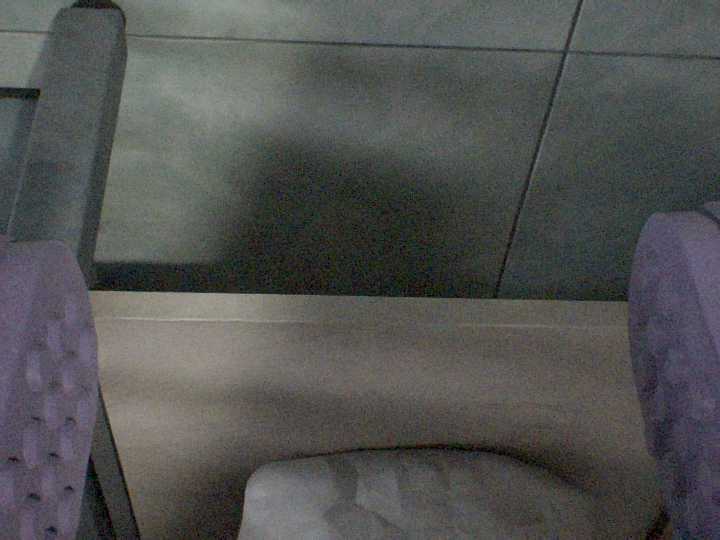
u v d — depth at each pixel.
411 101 0.680
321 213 0.769
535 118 0.695
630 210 0.775
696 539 0.066
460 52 0.647
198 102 0.676
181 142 0.706
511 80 0.667
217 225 0.778
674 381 0.066
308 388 0.586
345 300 0.542
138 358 0.557
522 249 0.810
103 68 0.566
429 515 0.605
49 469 0.065
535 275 0.838
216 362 0.562
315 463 0.631
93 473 0.867
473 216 0.776
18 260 0.067
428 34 0.635
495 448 0.651
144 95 0.670
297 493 0.617
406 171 0.734
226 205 0.760
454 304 0.545
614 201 0.766
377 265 0.823
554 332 0.545
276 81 0.663
